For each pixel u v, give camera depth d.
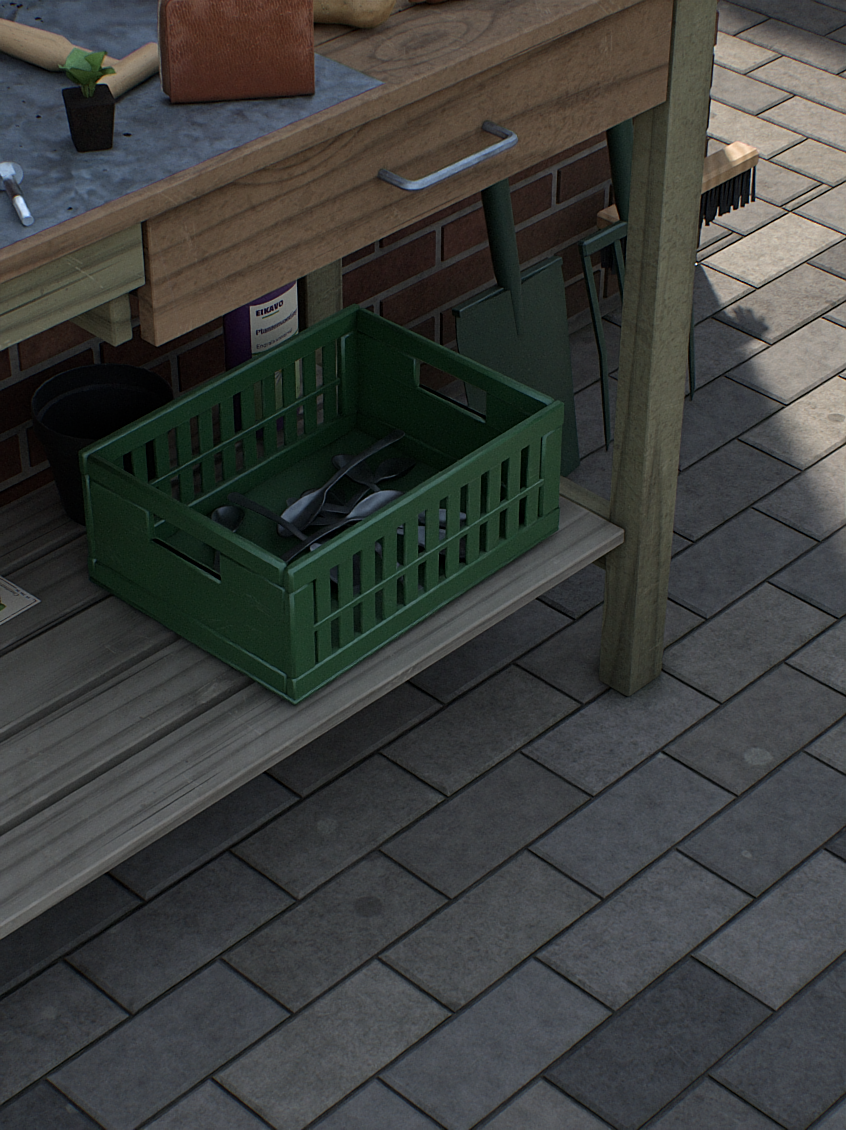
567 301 3.334
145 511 2.368
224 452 2.570
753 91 3.992
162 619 2.432
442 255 3.091
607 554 2.640
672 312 2.448
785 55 4.114
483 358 2.910
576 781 2.611
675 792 2.596
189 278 1.915
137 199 1.808
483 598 2.492
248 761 2.284
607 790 2.602
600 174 3.262
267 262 1.974
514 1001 2.349
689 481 3.073
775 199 3.688
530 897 2.465
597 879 2.487
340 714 2.350
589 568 2.921
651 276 2.409
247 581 2.299
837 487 3.064
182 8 1.883
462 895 2.471
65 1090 2.257
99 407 2.628
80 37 2.036
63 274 1.817
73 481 2.544
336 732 2.671
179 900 2.458
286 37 1.911
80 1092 2.253
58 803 2.235
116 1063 2.282
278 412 2.610
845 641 2.809
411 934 2.421
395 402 2.658
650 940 2.418
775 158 3.797
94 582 2.491
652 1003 2.349
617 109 2.237
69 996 2.350
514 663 2.781
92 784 2.256
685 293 2.450
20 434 2.680
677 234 2.394
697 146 2.353
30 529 2.585
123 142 1.880
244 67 1.920
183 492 2.546
